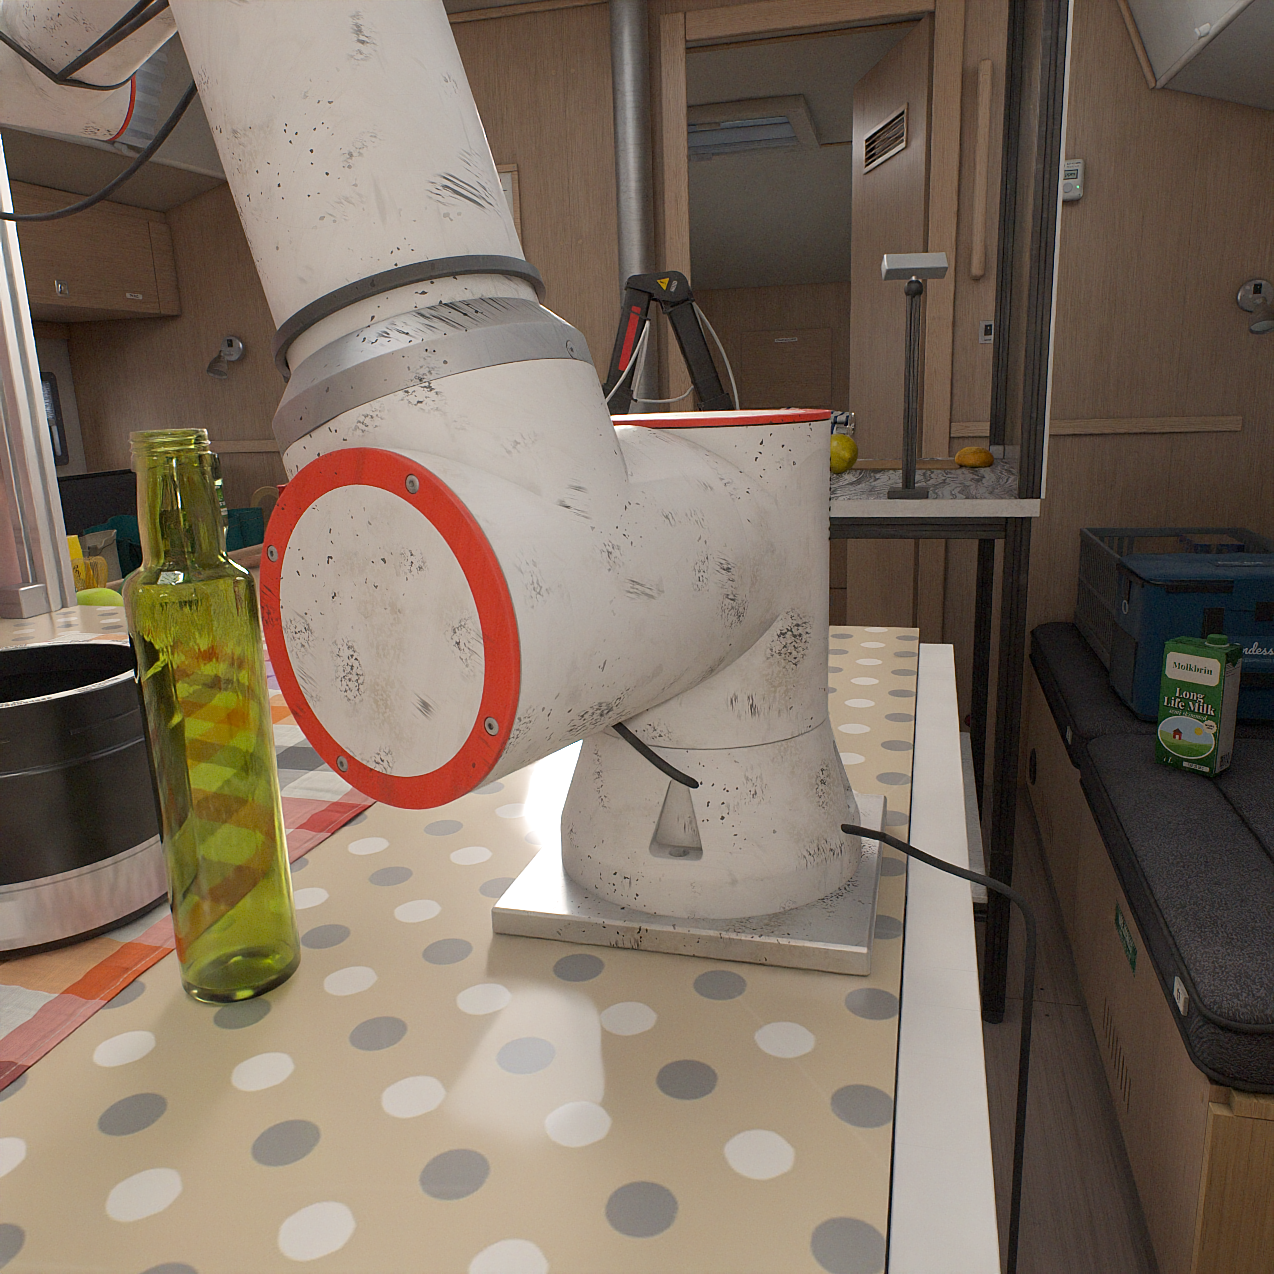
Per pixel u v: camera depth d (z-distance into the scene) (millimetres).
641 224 2506
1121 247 2351
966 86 2355
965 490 1647
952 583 2621
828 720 489
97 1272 293
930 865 526
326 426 325
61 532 1257
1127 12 2232
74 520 2565
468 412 316
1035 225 1423
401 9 335
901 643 957
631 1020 401
